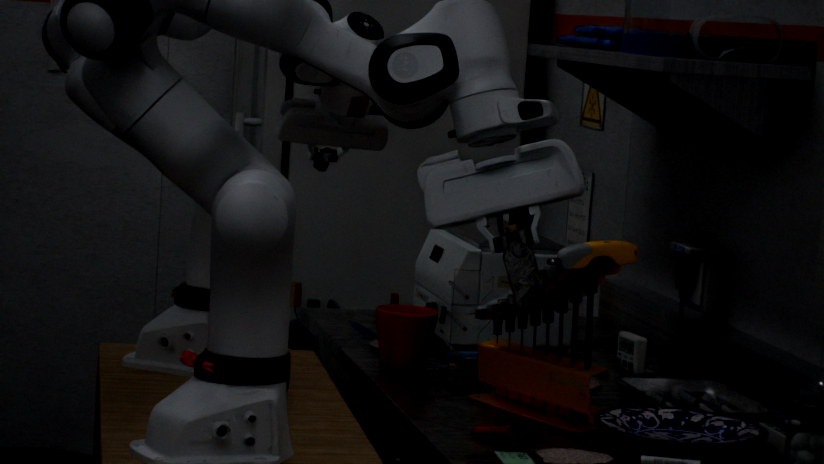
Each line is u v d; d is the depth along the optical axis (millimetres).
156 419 2542
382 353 3216
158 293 5116
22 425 5085
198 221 3108
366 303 4507
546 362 2879
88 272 5070
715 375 3292
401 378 3122
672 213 3711
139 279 5101
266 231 2451
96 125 5026
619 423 2747
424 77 2356
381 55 2371
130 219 5076
